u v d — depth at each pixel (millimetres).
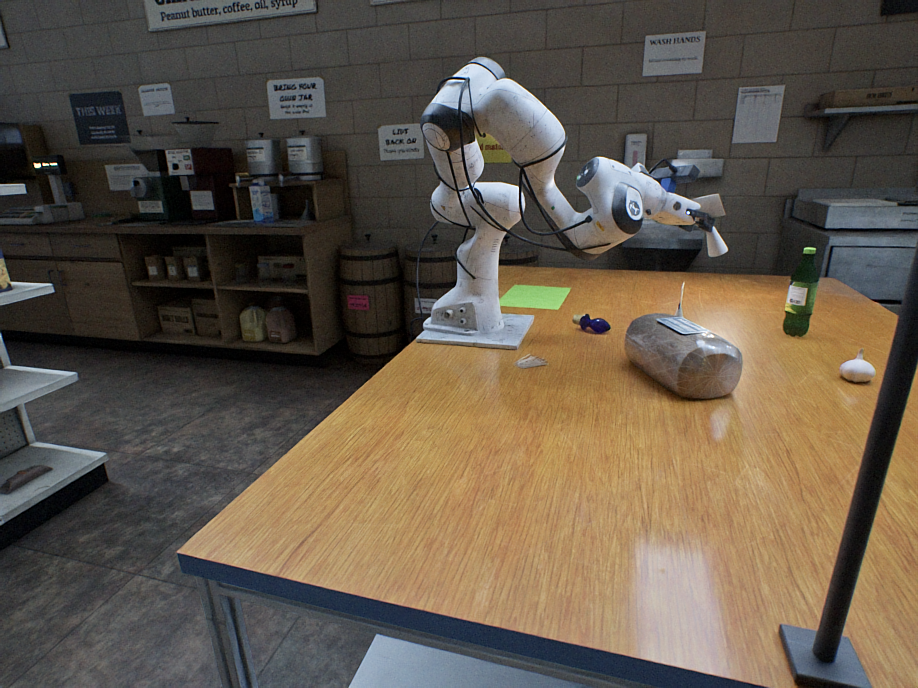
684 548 659
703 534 682
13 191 1817
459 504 757
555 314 1636
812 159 2811
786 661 509
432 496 776
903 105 2401
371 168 3494
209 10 3434
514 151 1037
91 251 3565
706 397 1048
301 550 674
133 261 3596
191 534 1906
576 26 2912
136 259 3618
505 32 3018
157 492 2156
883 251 2258
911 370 397
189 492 2152
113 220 3856
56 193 3984
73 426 2727
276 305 3492
